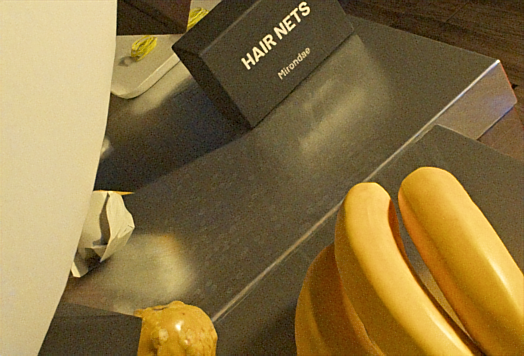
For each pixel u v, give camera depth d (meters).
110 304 0.588
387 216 0.380
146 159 0.732
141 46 0.944
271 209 0.562
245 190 0.599
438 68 0.574
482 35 1.985
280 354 0.452
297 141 0.609
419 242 0.340
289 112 0.648
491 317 0.298
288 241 0.524
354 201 0.389
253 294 0.504
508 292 0.298
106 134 0.827
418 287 0.323
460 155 0.491
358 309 0.332
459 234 0.320
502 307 0.297
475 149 0.487
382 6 2.396
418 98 0.561
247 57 0.634
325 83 0.650
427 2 2.261
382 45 0.643
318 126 0.607
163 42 0.922
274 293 0.494
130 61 0.938
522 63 1.812
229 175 0.628
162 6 0.074
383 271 0.329
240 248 0.548
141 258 0.611
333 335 0.345
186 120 0.745
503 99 0.557
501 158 0.469
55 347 0.064
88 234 0.588
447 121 0.540
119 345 0.071
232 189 0.610
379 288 0.323
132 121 0.814
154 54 0.910
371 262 0.335
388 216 0.381
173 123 0.756
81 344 0.066
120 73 0.927
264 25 0.634
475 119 0.552
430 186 0.358
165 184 0.676
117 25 0.079
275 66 0.651
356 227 0.362
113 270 0.621
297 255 0.508
